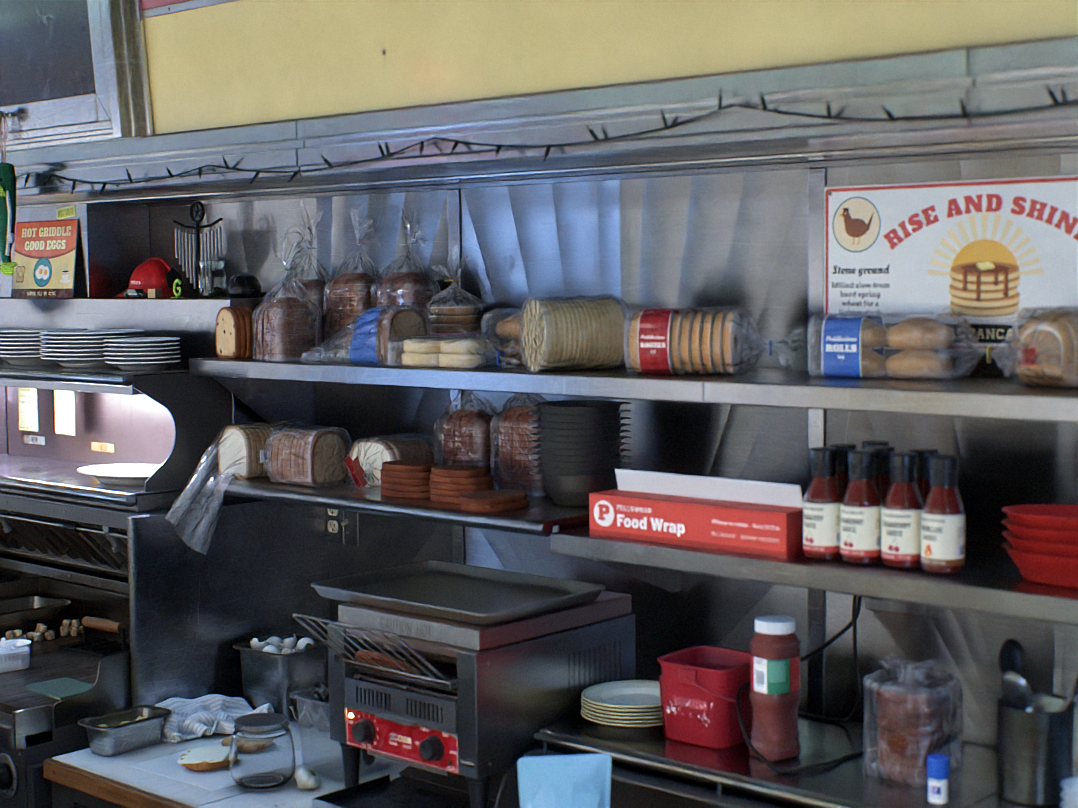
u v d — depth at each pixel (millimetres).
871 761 2624
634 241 3135
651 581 3043
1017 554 2337
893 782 2514
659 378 2692
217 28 3194
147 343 3502
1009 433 2651
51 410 4115
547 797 2435
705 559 2623
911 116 2218
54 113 3526
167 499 3513
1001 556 2556
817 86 2312
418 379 3061
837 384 2506
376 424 3645
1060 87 2077
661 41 2501
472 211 3413
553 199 3264
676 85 2474
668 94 2484
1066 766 2399
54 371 3593
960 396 2333
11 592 4228
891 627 2815
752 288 2963
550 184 3267
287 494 3282
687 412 3076
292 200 3789
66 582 4203
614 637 2991
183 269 3954
